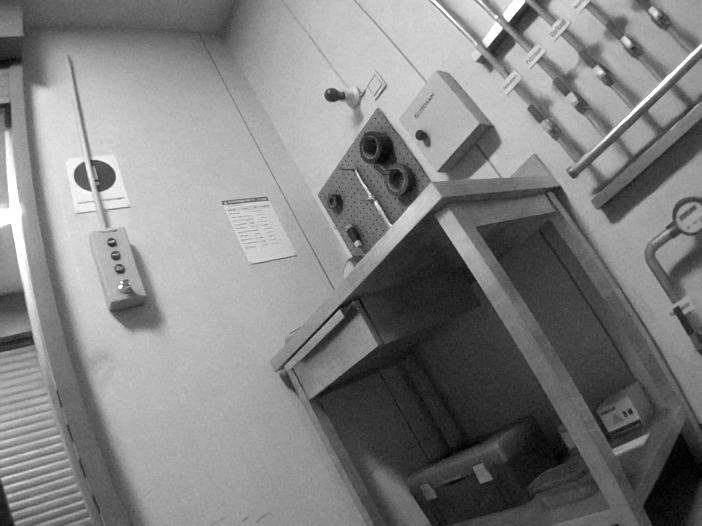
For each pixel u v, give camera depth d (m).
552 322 1.299
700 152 0.909
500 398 1.477
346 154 1.817
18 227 1.281
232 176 1.879
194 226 1.647
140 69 1.974
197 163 1.824
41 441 3.027
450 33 1.383
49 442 3.058
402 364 1.759
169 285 1.467
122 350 1.269
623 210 1.089
